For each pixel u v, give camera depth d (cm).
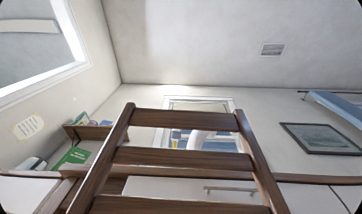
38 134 106.6
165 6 179.7
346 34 191.1
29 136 100.6
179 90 226.6
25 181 55.4
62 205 38.4
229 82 237.9
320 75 225.2
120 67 229.7
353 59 209.5
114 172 43.1
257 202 36.9
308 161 116.1
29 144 100.8
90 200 23.4
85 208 22.5
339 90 235.4
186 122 39.0
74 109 140.2
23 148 97.2
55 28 194.6
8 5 185.5
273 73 225.8
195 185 40.4
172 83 243.1
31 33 205.4
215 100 198.4
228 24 188.6
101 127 120.6
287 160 116.4
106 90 197.3
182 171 43.5
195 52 211.5
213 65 222.0
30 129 101.0
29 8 187.5
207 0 174.6
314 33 191.7
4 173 57.2
